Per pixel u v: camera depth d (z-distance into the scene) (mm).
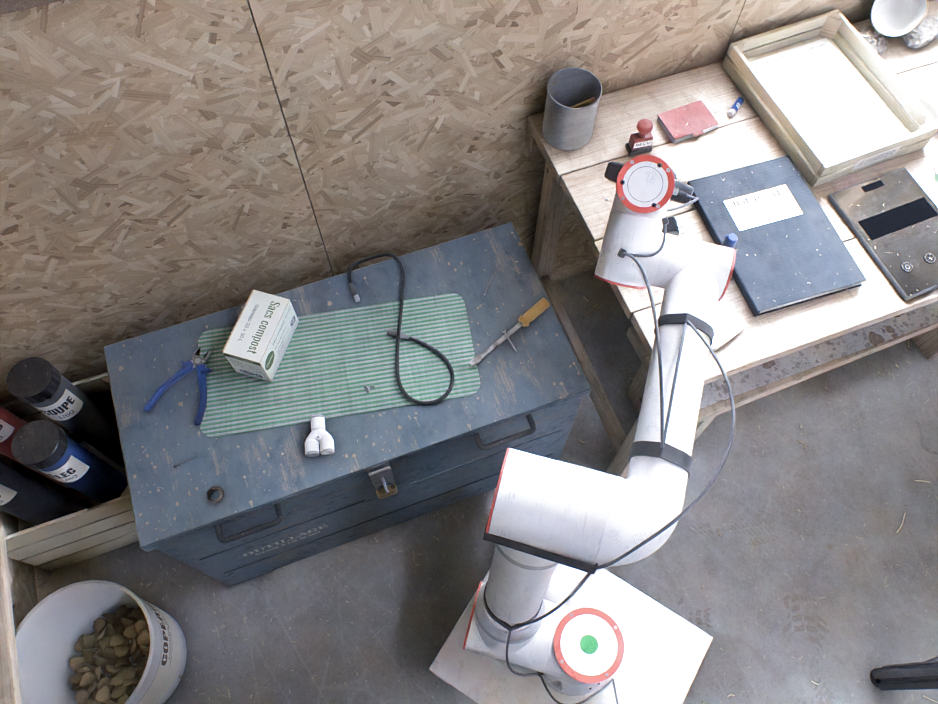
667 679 1398
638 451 972
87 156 1218
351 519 1661
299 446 1390
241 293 1700
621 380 2082
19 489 1562
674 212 1414
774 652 1784
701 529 1907
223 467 1371
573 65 1442
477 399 1435
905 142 1430
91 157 1223
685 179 1448
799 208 1395
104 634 1754
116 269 1479
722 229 1373
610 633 1232
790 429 2026
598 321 2161
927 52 1599
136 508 1337
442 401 1432
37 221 1300
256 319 1399
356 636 1788
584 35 1383
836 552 1887
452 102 1411
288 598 1824
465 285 1543
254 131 1298
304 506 1458
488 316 1512
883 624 1815
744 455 1993
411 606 1819
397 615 1810
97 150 1215
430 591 1834
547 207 1711
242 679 1746
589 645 1224
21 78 1061
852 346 1643
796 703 1738
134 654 1726
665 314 1045
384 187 1556
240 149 1323
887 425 2034
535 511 914
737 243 1361
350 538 1805
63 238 1356
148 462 1374
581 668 1209
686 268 1060
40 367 1520
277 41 1158
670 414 975
